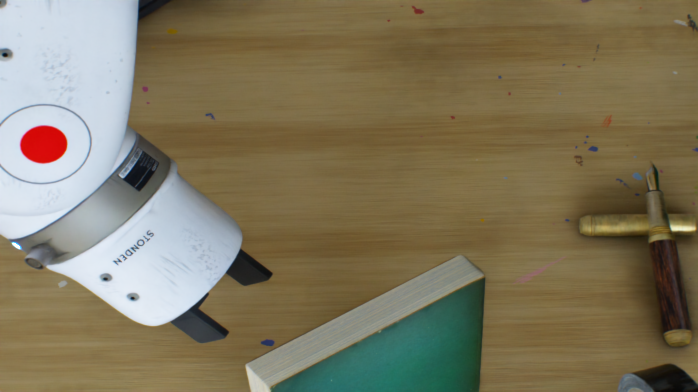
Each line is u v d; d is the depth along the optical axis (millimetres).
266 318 1018
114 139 744
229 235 834
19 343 1013
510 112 1105
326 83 1124
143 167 797
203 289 820
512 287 1025
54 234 789
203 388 991
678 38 1138
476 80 1122
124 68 738
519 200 1063
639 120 1098
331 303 1023
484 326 1010
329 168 1083
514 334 1006
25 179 726
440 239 1048
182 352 1006
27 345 1012
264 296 1027
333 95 1118
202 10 1166
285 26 1155
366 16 1158
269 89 1123
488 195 1066
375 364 830
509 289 1025
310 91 1121
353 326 805
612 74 1121
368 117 1106
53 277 1040
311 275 1035
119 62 735
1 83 717
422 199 1066
